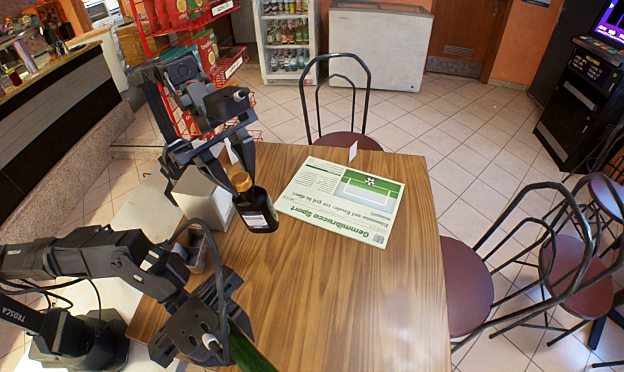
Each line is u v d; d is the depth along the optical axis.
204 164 0.353
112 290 0.581
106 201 1.877
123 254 0.219
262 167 0.808
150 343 0.253
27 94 1.288
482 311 0.716
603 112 1.332
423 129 2.207
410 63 2.401
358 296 0.523
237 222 0.664
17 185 1.300
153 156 2.184
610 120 1.357
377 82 2.613
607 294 0.670
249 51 3.848
